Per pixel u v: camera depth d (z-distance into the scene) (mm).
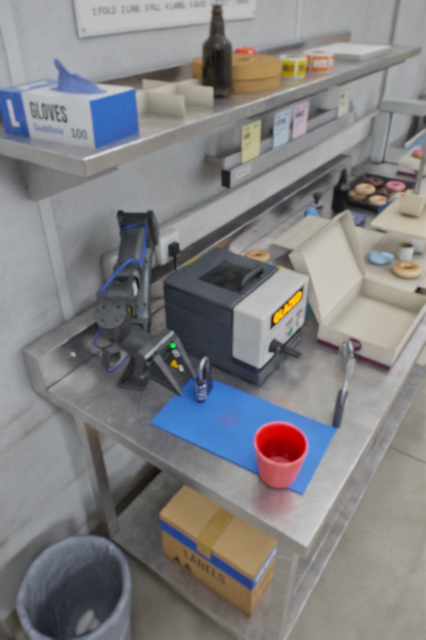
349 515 1665
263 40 1624
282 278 1254
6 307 1134
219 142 1613
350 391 1220
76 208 1208
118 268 1070
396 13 2493
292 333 1301
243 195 1776
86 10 1039
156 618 1622
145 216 1154
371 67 1615
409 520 1908
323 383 1244
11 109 861
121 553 1405
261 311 1131
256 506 957
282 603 1121
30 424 1326
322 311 1361
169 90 1068
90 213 1252
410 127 3458
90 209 1247
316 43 1900
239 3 1448
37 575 1384
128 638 1474
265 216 1912
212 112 1019
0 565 1414
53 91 833
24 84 894
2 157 1002
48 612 1464
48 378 1228
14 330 1176
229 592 1394
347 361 1246
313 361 1315
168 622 1611
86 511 1691
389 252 1728
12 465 1321
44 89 850
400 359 1319
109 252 1346
